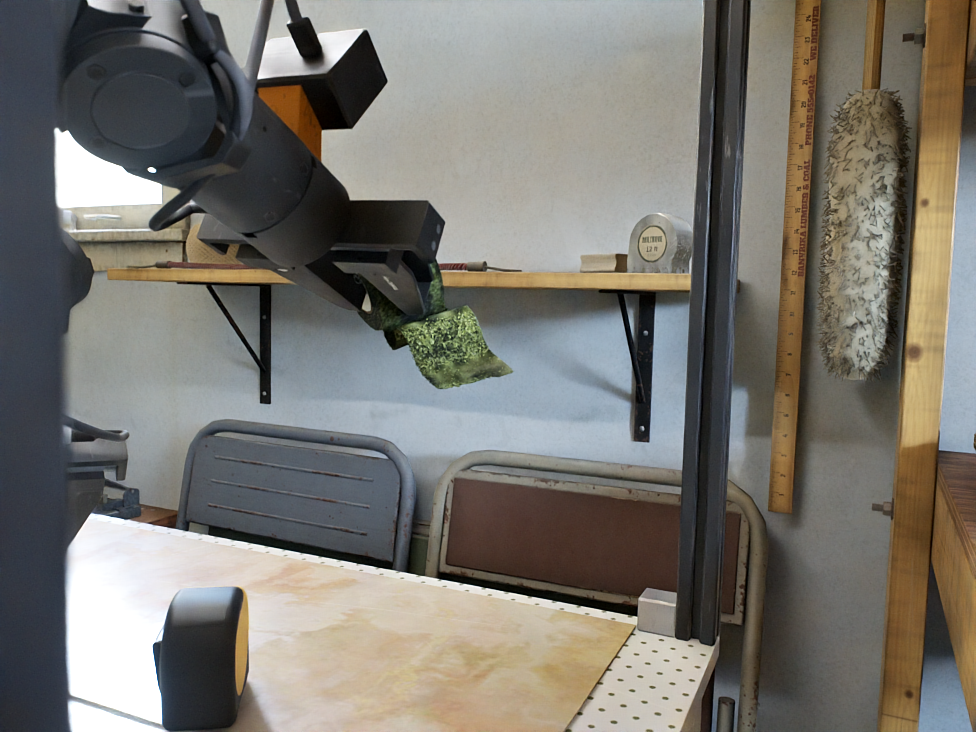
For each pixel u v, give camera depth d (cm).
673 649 60.0
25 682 9.0
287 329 135.4
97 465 54.3
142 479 152.7
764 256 101.9
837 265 88.9
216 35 31.5
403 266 43.6
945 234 83.8
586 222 111.7
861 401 98.2
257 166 36.4
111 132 31.4
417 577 73.9
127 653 56.7
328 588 70.0
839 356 89.5
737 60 57.0
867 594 99.4
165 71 30.4
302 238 40.7
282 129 37.8
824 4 97.0
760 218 101.8
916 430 86.2
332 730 47.4
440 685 53.2
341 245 42.5
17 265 8.7
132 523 88.7
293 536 125.6
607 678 55.2
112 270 121.3
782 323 99.4
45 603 9.2
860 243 87.1
